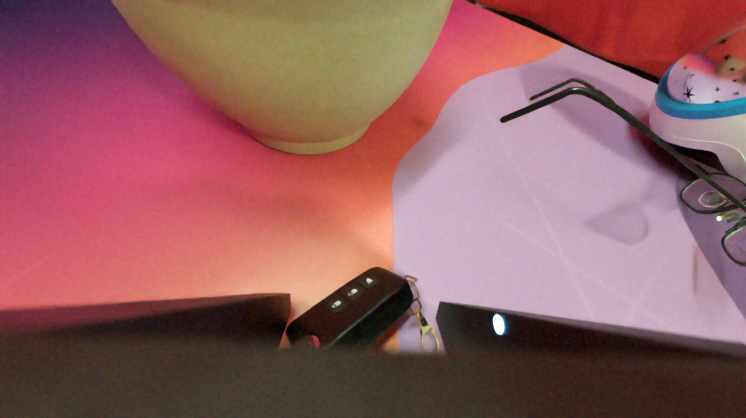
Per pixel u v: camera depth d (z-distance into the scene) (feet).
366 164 0.563
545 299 0.443
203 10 0.245
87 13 0.746
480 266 0.462
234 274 0.397
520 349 0.193
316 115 0.374
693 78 0.569
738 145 0.540
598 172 0.657
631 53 1.047
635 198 0.620
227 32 0.259
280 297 0.302
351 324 0.297
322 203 0.491
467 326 0.279
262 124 0.402
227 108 0.378
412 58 0.363
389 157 0.585
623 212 0.588
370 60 0.315
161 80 0.626
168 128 0.544
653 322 0.447
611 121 0.807
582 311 0.440
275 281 0.399
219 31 0.259
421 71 0.820
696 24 0.920
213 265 0.400
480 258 0.471
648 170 0.690
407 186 0.544
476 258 0.470
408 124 0.661
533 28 6.832
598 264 0.499
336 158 0.561
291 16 0.247
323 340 0.290
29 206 0.412
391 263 0.442
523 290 0.447
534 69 0.939
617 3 0.981
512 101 0.793
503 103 0.780
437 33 0.382
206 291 0.378
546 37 1.133
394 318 0.328
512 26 1.152
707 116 0.559
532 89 0.853
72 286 0.359
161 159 0.497
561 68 0.975
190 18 0.254
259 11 0.241
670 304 0.471
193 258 0.402
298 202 0.485
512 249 0.491
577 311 0.439
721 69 0.527
